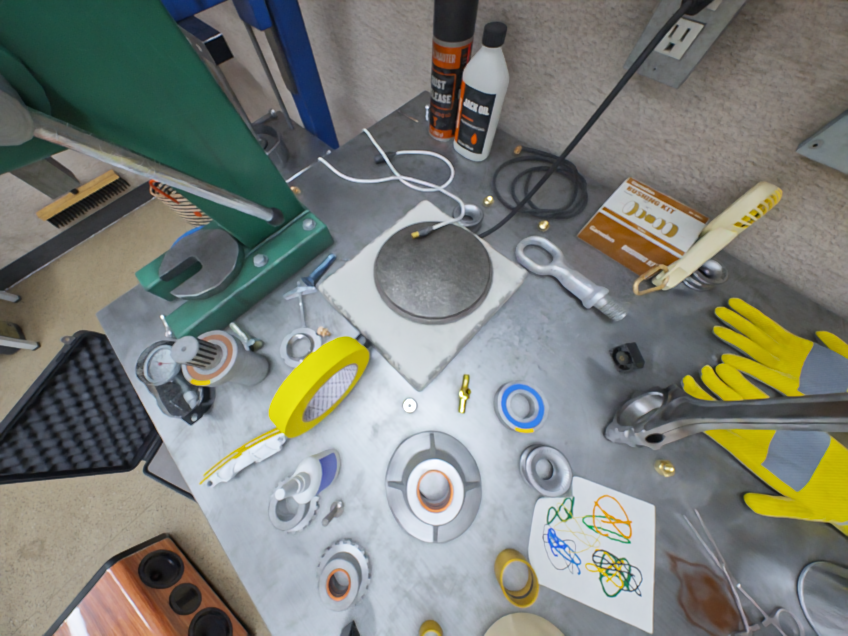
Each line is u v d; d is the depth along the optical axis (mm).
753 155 325
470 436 321
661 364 343
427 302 324
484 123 431
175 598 843
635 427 270
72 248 1625
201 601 883
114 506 1084
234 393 353
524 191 459
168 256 372
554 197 457
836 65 248
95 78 191
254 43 618
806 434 282
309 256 416
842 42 239
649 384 334
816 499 262
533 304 383
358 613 264
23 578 1002
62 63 177
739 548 269
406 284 335
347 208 468
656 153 391
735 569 263
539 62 418
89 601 784
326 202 476
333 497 303
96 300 1472
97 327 1407
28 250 1496
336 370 258
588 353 353
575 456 308
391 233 381
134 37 192
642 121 378
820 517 260
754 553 267
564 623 254
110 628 759
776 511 267
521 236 429
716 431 295
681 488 291
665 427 244
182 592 871
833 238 322
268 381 357
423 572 274
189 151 260
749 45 275
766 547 268
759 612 250
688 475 295
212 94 244
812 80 263
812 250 342
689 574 263
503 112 513
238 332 372
